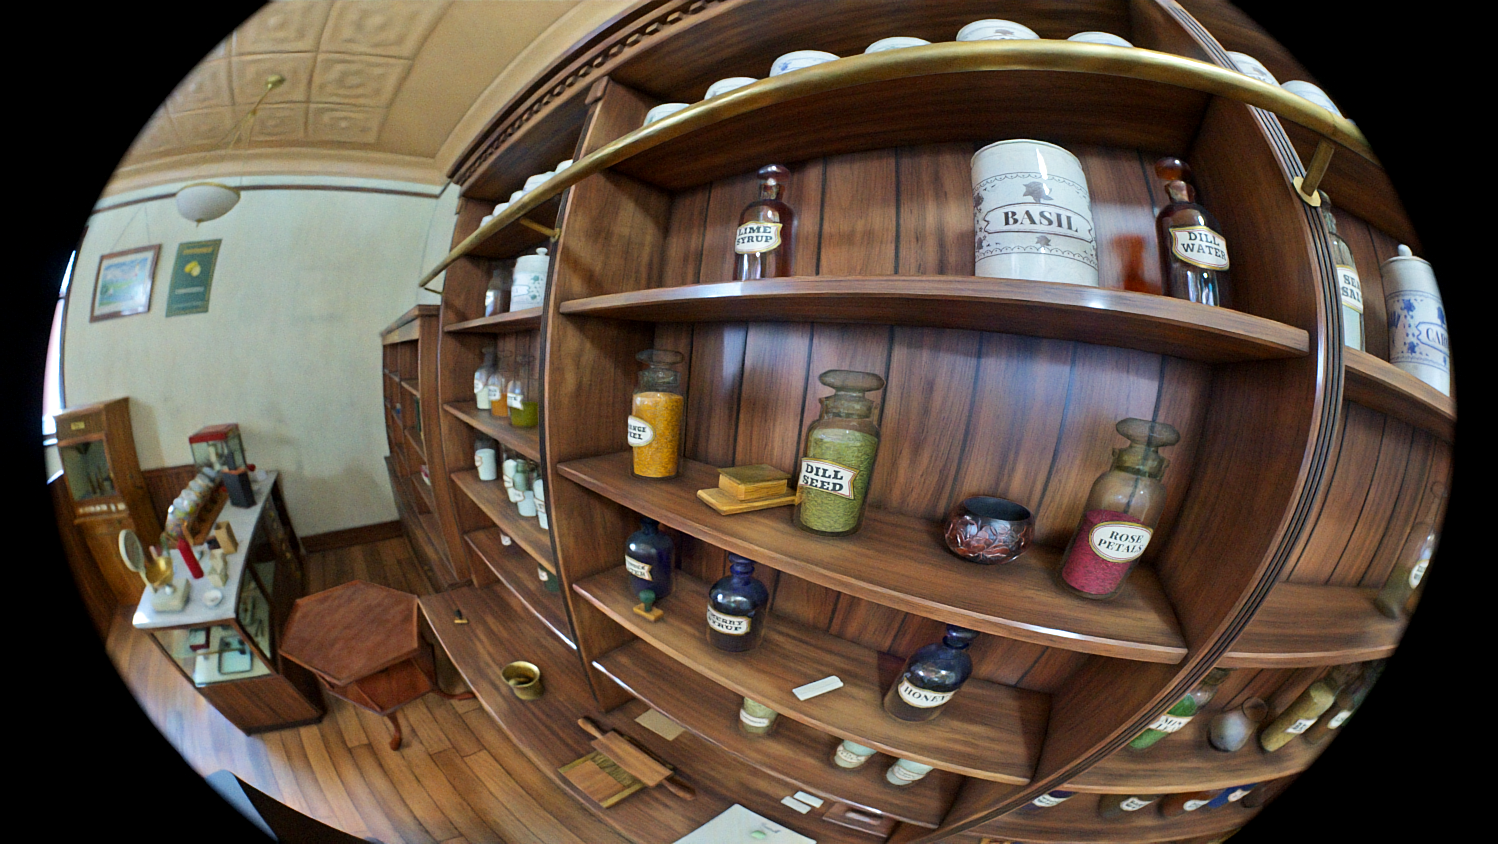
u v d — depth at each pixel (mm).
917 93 245
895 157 377
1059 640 193
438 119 1335
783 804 441
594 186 476
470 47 732
